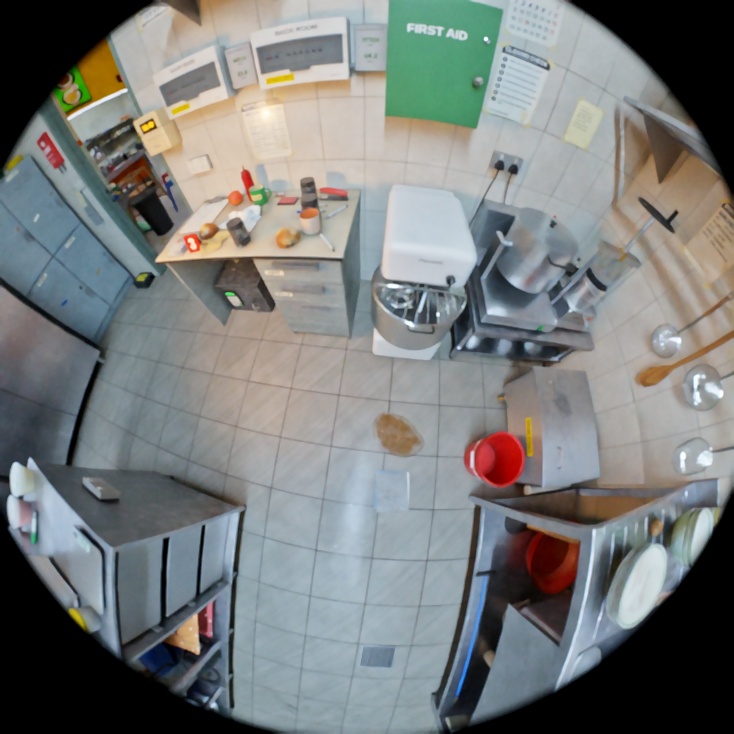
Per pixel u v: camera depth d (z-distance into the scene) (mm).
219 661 418
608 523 292
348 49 444
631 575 164
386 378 1373
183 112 579
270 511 1025
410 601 785
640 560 175
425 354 1283
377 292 1188
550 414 903
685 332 412
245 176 900
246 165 943
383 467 1146
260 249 848
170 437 1180
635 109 273
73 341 1041
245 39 390
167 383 1348
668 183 369
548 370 1006
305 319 1289
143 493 627
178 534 537
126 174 2495
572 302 921
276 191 1076
